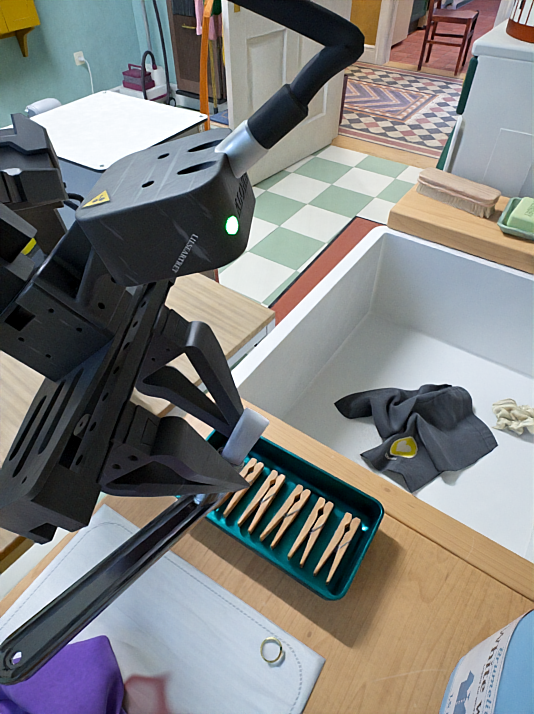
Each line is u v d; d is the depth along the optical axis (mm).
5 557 559
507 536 722
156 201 123
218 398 249
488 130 943
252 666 394
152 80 3664
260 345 720
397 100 3945
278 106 123
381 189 2855
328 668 393
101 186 144
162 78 3706
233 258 136
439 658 397
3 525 160
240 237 136
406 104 3875
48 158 422
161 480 218
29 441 173
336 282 829
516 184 973
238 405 257
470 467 806
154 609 425
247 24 2268
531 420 832
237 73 2367
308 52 2700
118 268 140
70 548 464
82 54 3458
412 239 922
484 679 298
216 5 2721
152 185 132
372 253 933
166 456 184
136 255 136
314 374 942
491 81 890
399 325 1060
